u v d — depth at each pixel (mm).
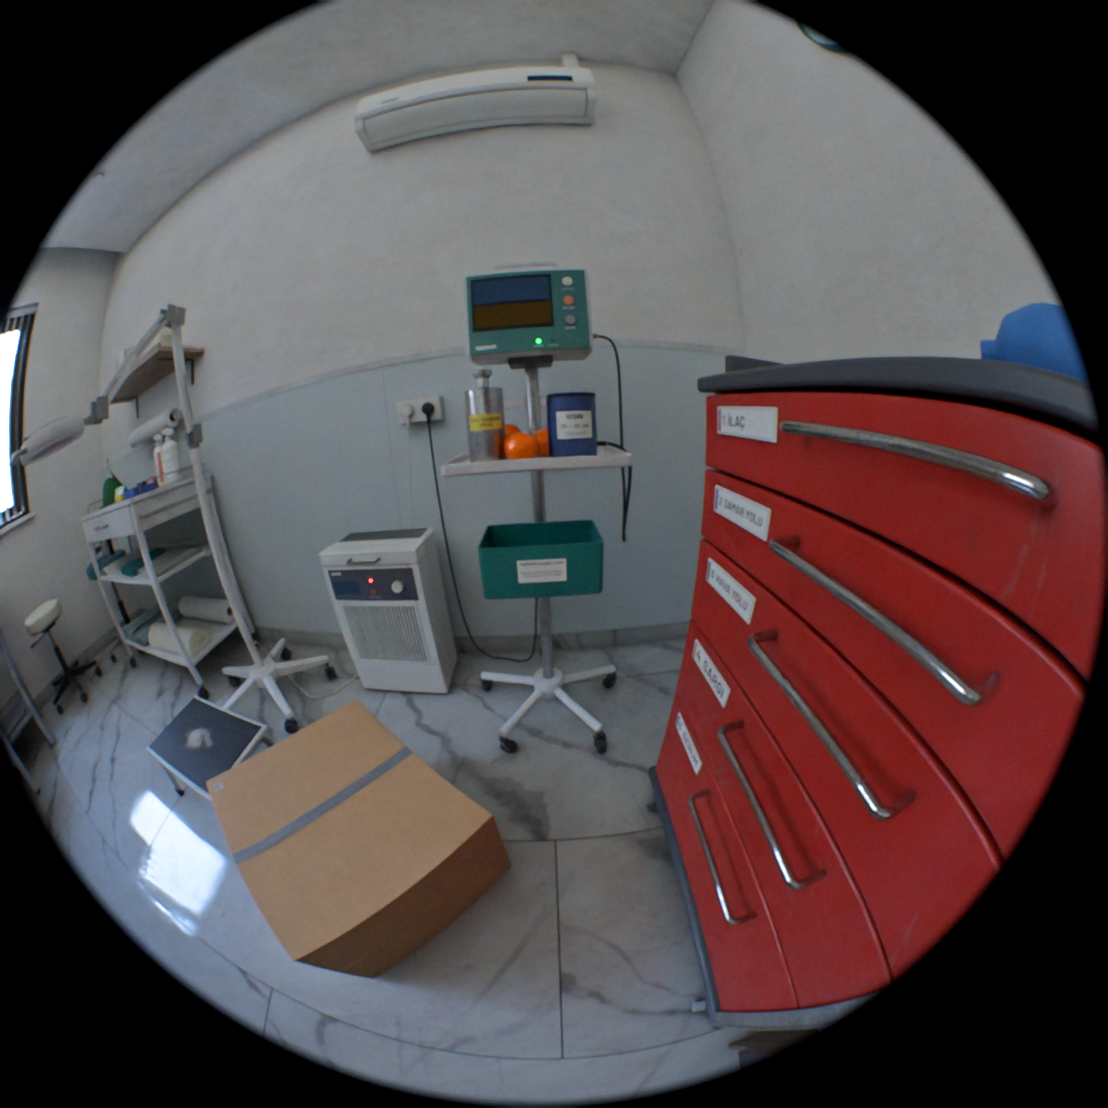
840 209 352
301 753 537
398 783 510
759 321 878
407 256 906
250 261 835
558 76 465
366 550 973
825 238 456
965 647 81
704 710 445
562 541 879
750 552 343
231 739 595
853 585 190
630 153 749
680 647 1312
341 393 1056
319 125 586
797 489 256
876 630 162
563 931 390
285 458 1124
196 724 597
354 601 1017
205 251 762
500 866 516
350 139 663
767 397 281
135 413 991
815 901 114
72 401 648
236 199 681
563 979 271
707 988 151
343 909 250
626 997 207
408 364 1034
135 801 332
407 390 1063
